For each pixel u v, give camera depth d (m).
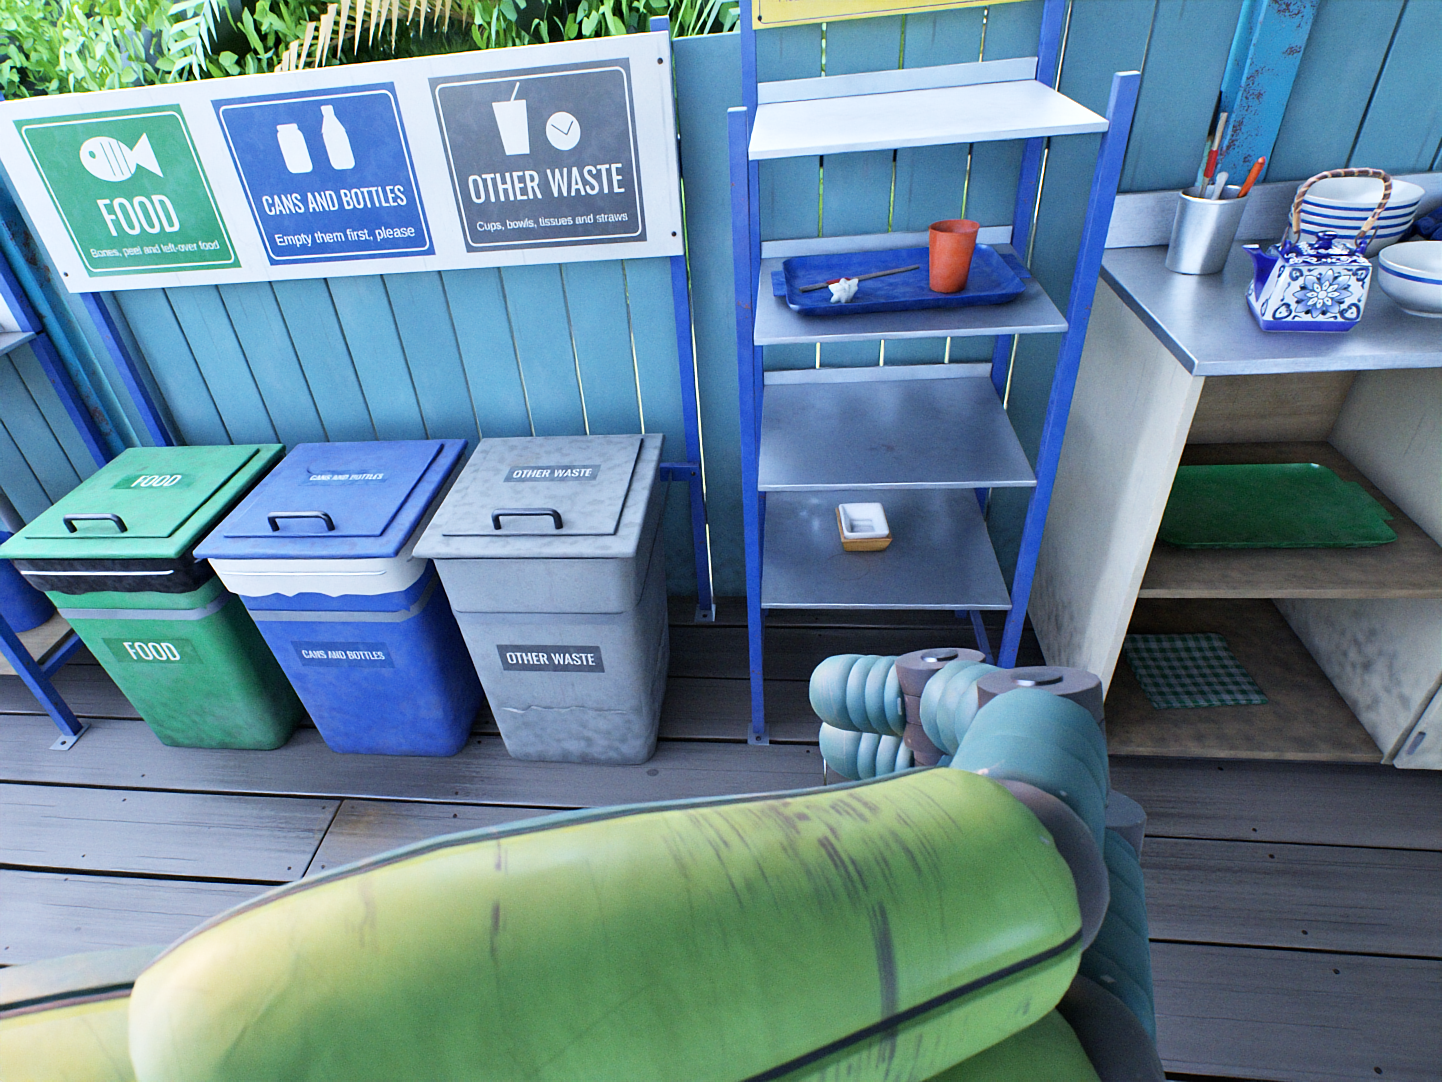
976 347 1.700
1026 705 0.090
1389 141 1.403
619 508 1.463
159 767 1.883
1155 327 1.227
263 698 1.808
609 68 1.418
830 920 0.053
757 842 0.056
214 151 1.587
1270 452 1.642
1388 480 1.487
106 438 2.079
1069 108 1.134
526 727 1.716
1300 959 1.305
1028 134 1.062
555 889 0.051
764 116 1.329
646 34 1.383
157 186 1.641
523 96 1.461
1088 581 1.532
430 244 1.639
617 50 1.401
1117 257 1.457
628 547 1.377
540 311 1.775
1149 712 1.628
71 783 1.873
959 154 1.497
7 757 1.956
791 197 1.576
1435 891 1.369
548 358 1.837
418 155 1.543
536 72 1.436
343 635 1.609
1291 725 1.569
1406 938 1.313
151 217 1.681
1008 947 0.056
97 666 2.201
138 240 1.714
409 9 6.673
